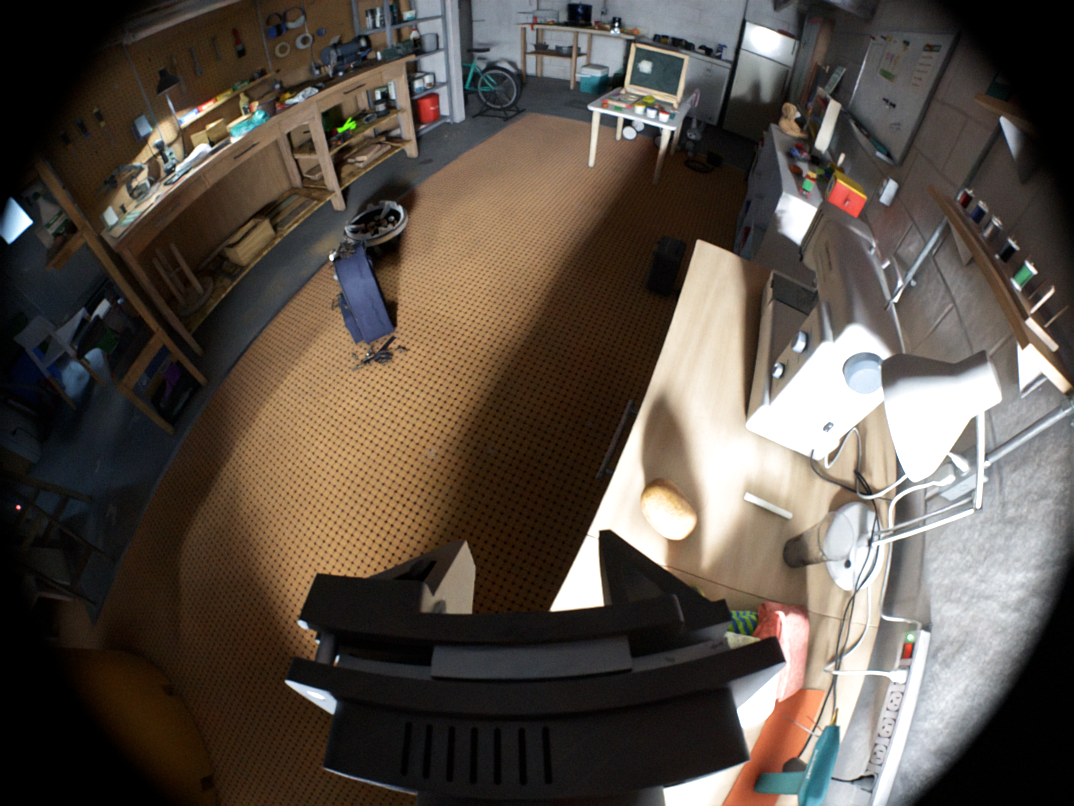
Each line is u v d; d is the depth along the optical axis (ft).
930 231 1.972
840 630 1.380
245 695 2.610
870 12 2.400
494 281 6.071
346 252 4.361
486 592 3.721
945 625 0.893
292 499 4.120
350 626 0.226
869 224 3.309
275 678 2.852
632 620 0.224
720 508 1.850
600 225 6.958
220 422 4.614
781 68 7.751
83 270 5.940
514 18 11.352
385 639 0.226
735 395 2.216
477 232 6.771
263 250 5.974
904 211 2.446
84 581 2.666
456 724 0.172
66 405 4.490
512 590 3.743
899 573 1.498
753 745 1.112
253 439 4.512
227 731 2.223
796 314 2.262
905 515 1.699
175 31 2.395
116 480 3.826
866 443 2.026
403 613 0.240
